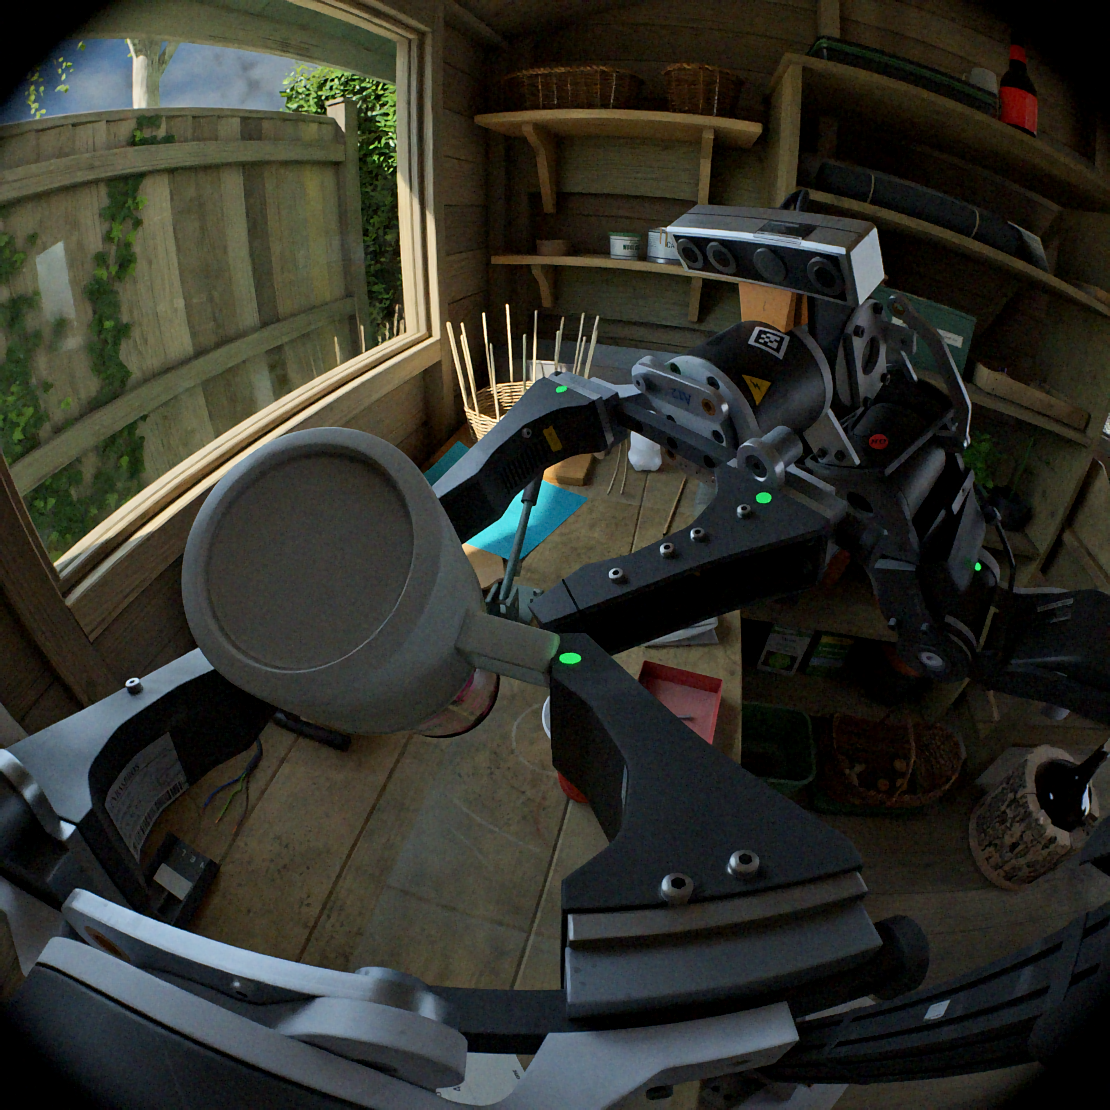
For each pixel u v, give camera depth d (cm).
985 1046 12.9
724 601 15.1
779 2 61.6
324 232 151.7
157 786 8.6
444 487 19.8
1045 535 86.9
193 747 9.9
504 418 22.0
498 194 104.5
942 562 22.3
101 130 56.4
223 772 43.7
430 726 17.1
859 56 48.5
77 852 5.0
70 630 31.2
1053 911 77.4
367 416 82.3
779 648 146.5
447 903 36.0
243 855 36.9
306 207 138.0
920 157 75.6
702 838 6.3
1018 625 24.6
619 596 13.6
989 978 17.2
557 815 43.2
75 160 52.5
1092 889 76.5
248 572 9.4
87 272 72.7
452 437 102.2
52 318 67.5
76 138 51.9
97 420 85.0
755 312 18.8
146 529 40.0
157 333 99.2
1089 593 19.7
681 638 59.7
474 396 88.3
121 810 7.2
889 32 56.7
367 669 8.7
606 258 100.9
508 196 106.9
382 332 193.9
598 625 16.0
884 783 120.6
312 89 129.4
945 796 116.5
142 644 43.9
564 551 74.8
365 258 174.9
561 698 10.7
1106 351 60.0
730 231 16.4
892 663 131.1
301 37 48.7
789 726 137.4
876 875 104.3
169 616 47.7
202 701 10.2
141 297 90.6
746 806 6.8
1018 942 74.8
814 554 13.9
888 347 21.9
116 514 39.8
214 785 42.3
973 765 107.1
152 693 9.1
